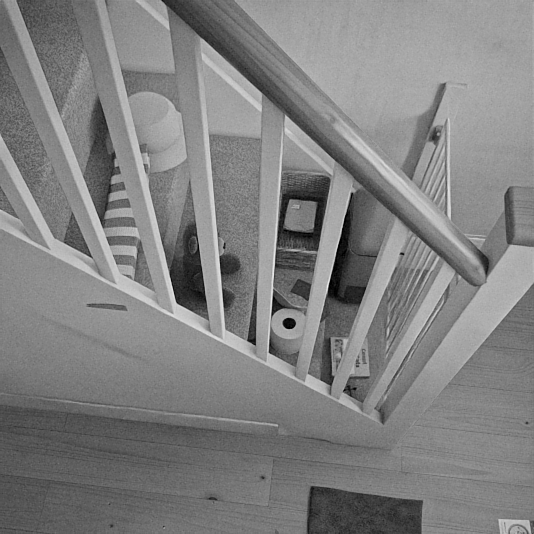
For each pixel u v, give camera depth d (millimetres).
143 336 1369
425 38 1408
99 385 1750
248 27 634
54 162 861
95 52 679
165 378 1630
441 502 1905
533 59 1424
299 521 1881
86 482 1932
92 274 1139
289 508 1898
